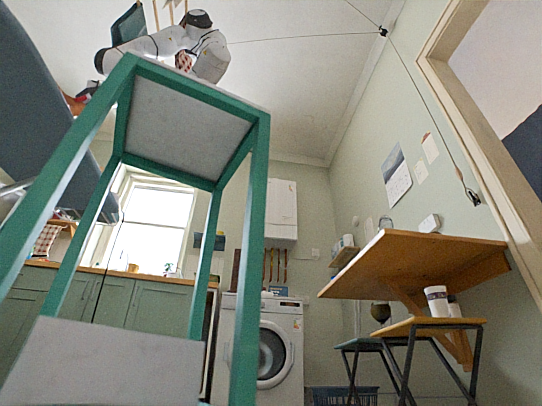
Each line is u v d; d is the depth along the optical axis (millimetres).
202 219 2940
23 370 306
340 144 3263
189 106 701
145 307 1821
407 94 1868
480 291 1115
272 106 2977
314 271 2819
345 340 2458
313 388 1649
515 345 936
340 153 3233
